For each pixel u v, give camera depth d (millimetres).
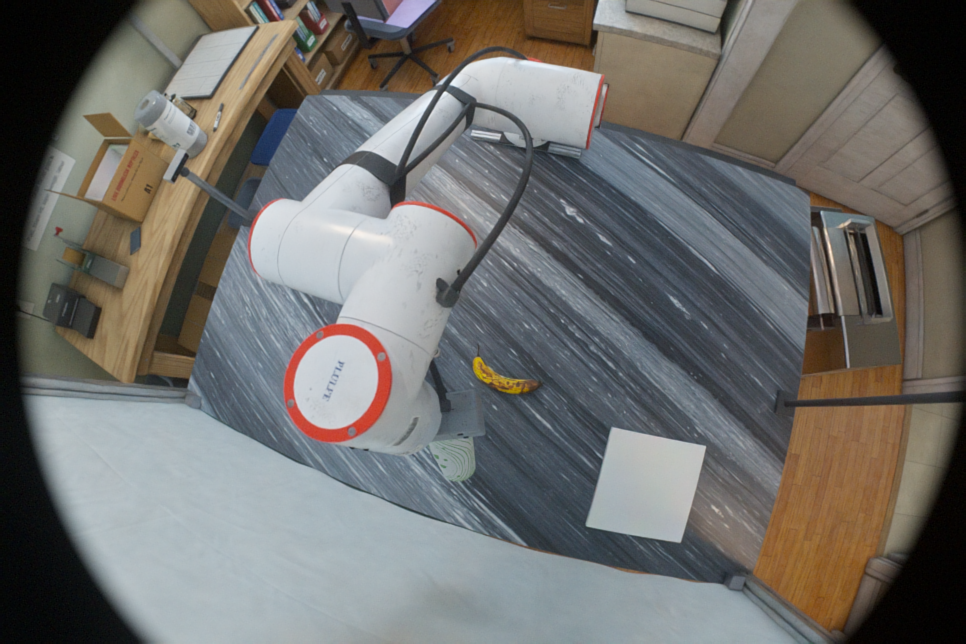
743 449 838
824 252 1146
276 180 1144
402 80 2217
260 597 380
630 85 1537
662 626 558
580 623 535
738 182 976
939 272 1367
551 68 485
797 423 1572
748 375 873
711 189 980
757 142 1638
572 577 723
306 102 1206
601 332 937
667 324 923
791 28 996
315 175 1126
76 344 1082
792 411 828
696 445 839
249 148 2048
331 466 940
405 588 531
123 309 1073
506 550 808
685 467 831
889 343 1000
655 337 920
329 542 600
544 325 956
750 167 984
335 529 657
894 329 1006
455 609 510
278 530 567
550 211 1014
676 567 798
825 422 1550
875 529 1381
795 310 888
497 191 1042
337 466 938
